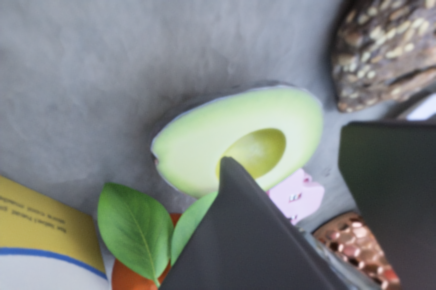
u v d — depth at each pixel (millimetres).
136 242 117
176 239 117
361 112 168
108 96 105
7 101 94
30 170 118
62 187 132
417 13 92
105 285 117
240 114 93
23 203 113
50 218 120
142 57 98
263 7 99
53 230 116
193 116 89
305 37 114
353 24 105
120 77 101
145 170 142
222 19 97
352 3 110
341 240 276
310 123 107
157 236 117
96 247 134
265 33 107
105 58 94
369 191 51
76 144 116
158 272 113
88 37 87
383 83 120
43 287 89
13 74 88
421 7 91
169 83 109
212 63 109
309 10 106
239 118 95
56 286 94
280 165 126
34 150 111
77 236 127
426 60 105
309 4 104
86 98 102
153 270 112
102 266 125
